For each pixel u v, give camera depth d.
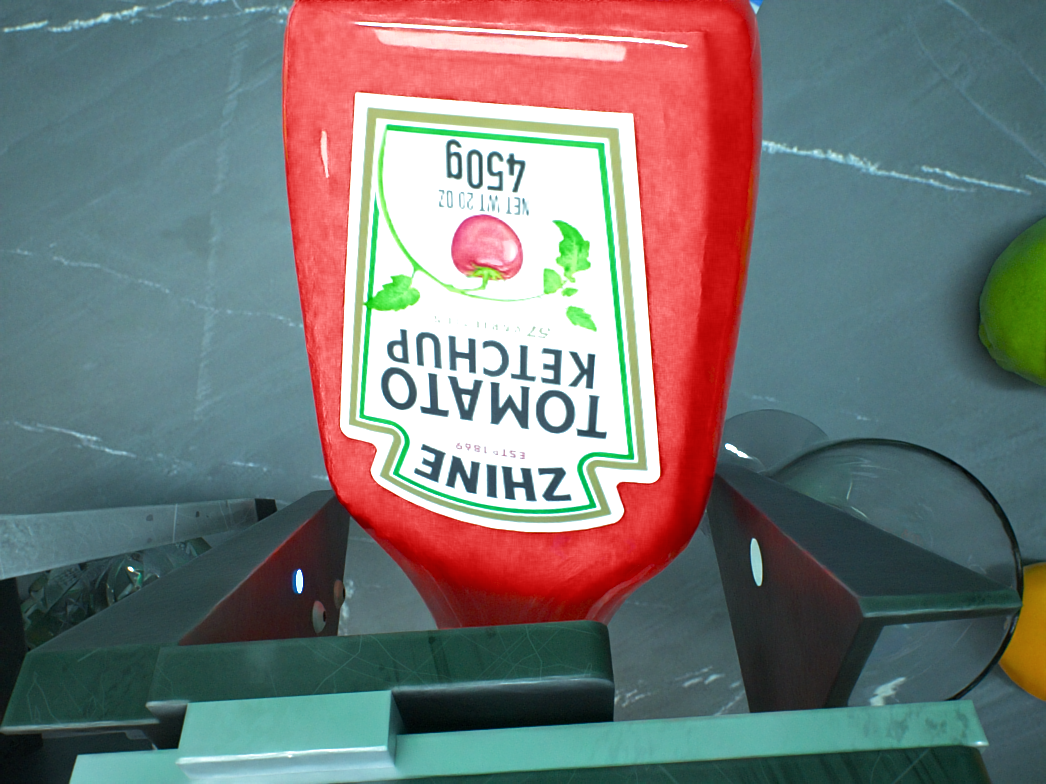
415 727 0.107
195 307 0.374
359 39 0.134
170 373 0.376
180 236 0.373
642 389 0.155
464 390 0.163
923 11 0.340
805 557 0.130
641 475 0.166
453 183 0.142
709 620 0.360
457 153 0.139
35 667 0.109
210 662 0.103
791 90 0.346
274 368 0.372
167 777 0.100
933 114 0.342
